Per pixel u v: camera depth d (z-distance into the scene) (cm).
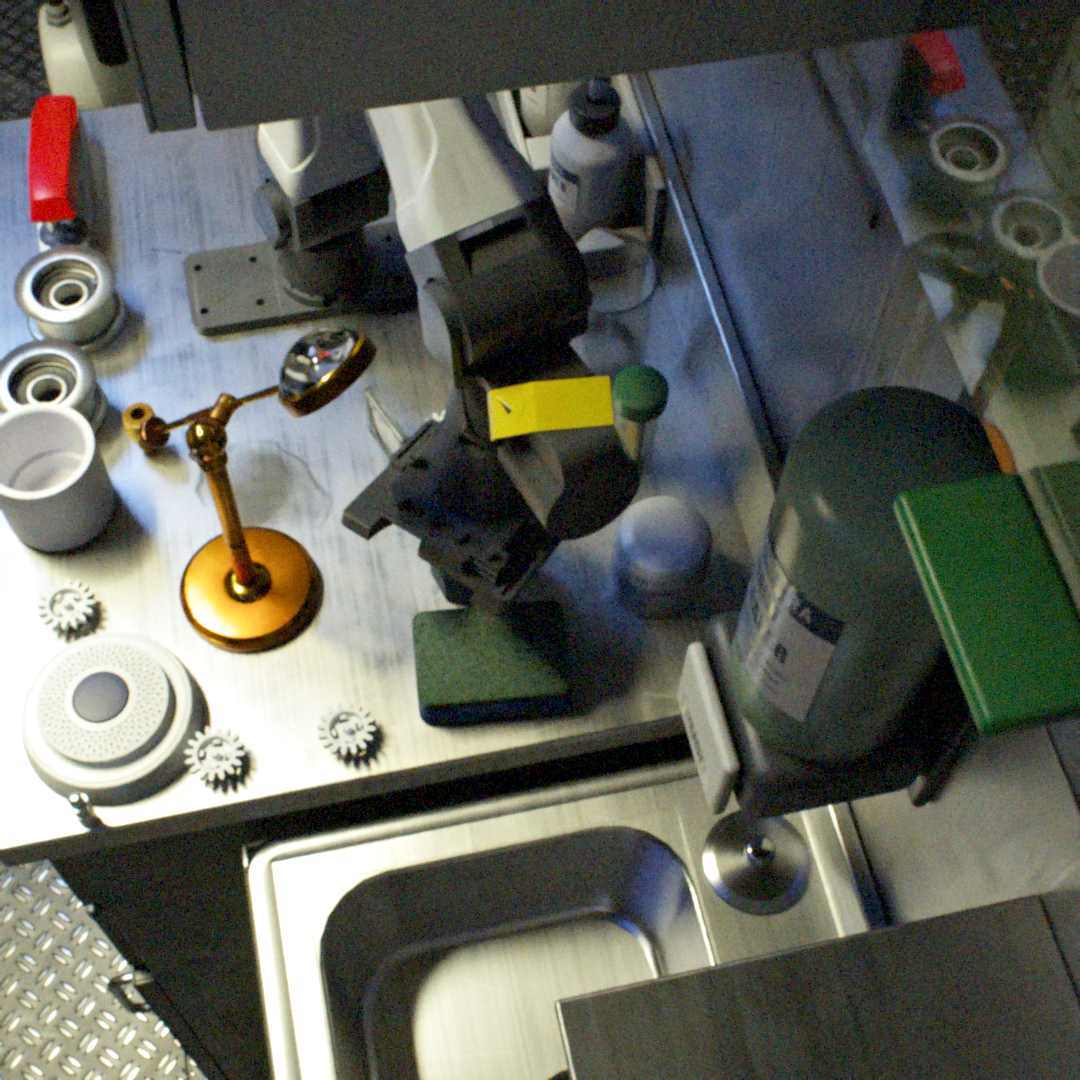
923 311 72.7
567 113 111.2
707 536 99.2
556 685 96.6
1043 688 39.0
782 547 64.1
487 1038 105.5
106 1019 176.1
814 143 83.2
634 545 98.4
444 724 98.5
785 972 68.3
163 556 103.8
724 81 97.2
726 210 101.7
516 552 91.6
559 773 104.2
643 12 51.1
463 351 79.4
